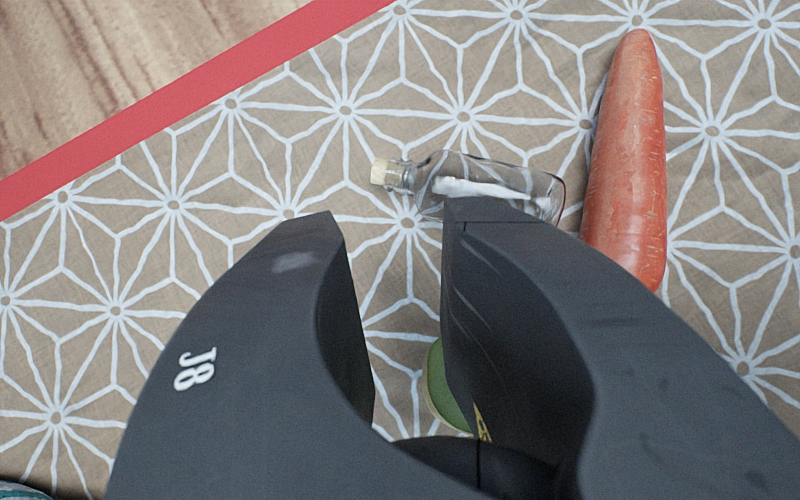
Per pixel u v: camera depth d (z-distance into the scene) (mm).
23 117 216
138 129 211
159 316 200
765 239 186
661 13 199
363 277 196
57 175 211
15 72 219
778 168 188
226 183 204
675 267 187
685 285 186
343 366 71
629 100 165
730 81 193
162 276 202
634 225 151
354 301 83
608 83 179
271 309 51
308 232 79
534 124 197
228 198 203
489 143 198
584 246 60
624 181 156
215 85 210
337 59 207
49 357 202
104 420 197
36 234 208
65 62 217
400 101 203
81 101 214
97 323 202
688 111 193
